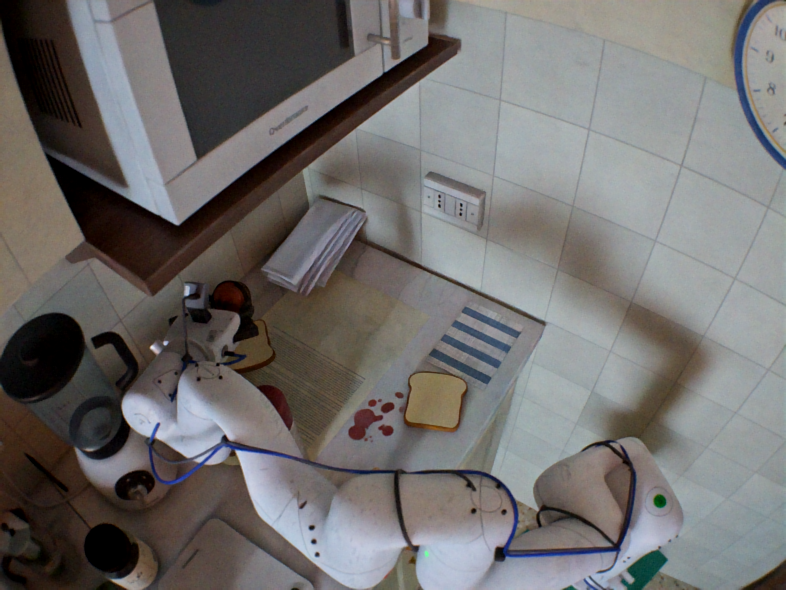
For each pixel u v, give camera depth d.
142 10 0.362
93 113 0.458
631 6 0.594
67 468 0.924
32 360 0.623
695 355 0.911
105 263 0.520
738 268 0.744
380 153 1.068
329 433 0.967
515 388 1.329
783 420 0.847
